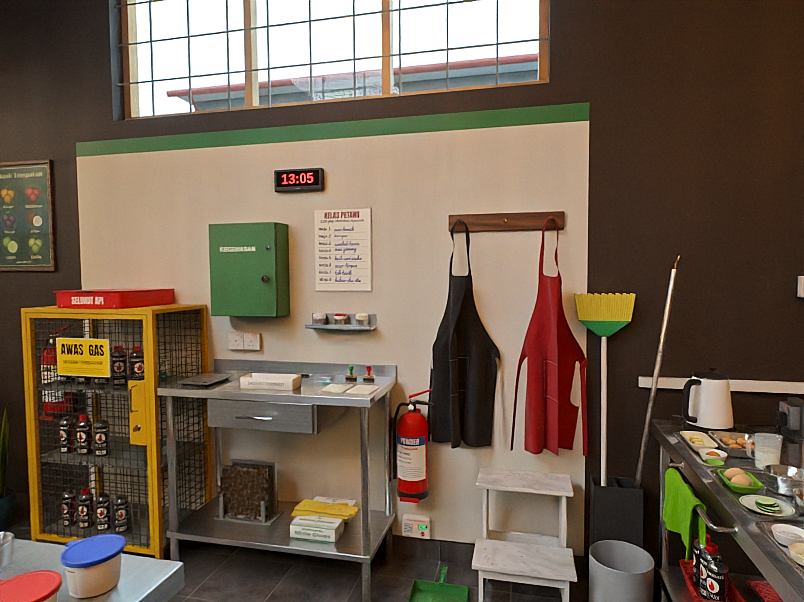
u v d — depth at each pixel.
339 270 2.555
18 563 1.092
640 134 2.214
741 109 2.122
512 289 2.373
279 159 2.604
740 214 2.143
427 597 2.232
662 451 2.064
